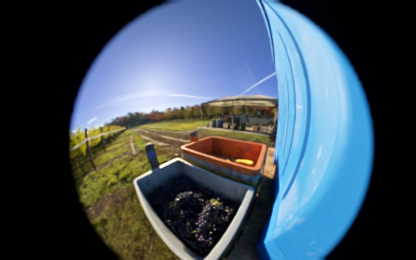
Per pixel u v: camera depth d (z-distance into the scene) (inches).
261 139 152.01
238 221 8.30
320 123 2.84
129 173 49.76
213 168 19.75
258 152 27.67
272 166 31.93
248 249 7.09
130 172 50.79
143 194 12.52
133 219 17.32
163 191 16.08
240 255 6.15
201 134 197.96
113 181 31.47
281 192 8.91
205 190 18.53
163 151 104.26
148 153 17.43
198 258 4.32
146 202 10.44
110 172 37.76
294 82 7.02
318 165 2.78
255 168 14.64
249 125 313.65
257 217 13.55
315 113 3.34
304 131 5.46
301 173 4.91
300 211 2.92
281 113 21.17
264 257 4.00
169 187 16.94
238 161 26.11
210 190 19.60
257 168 14.59
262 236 7.51
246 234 10.23
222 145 34.86
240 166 15.67
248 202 11.14
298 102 6.60
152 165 18.64
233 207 14.05
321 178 2.20
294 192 5.08
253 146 28.28
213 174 18.27
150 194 14.80
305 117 5.15
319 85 2.06
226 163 17.19
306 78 3.57
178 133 218.98
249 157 29.70
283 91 15.33
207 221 10.22
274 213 8.55
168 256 9.03
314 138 3.64
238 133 202.48
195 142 29.95
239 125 275.13
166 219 10.44
